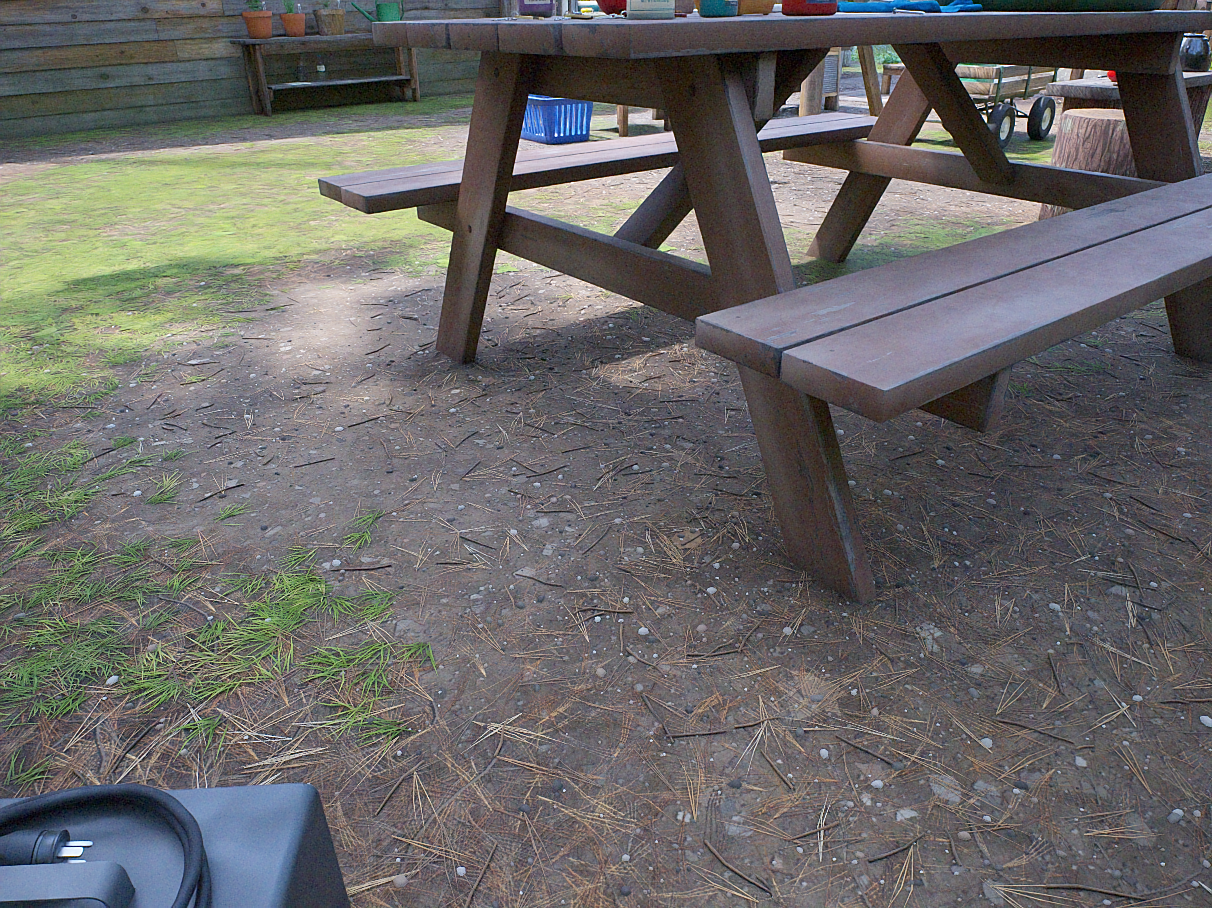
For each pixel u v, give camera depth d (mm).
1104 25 1585
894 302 1068
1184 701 1031
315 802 576
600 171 2047
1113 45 1916
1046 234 1365
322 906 576
